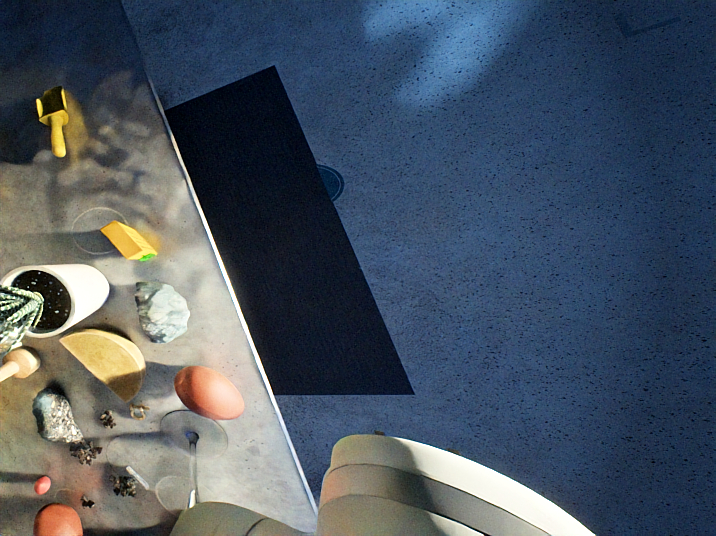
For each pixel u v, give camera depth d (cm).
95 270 27.9
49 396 30.4
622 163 69.6
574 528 7.5
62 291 21.6
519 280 77.6
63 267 23.0
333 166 92.0
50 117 27.9
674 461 69.4
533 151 75.1
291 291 98.4
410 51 83.2
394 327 88.5
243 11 99.1
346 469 9.3
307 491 23.1
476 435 82.8
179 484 27.4
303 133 94.6
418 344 86.6
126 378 25.8
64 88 29.6
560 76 72.6
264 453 24.3
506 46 75.8
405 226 86.0
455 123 80.5
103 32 27.5
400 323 87.9
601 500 74.3
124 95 27.1
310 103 93.3
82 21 28.3
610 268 71.4
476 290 81.0
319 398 97.5
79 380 31.1
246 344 24.3
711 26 63.7
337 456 11.6
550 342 76.1
